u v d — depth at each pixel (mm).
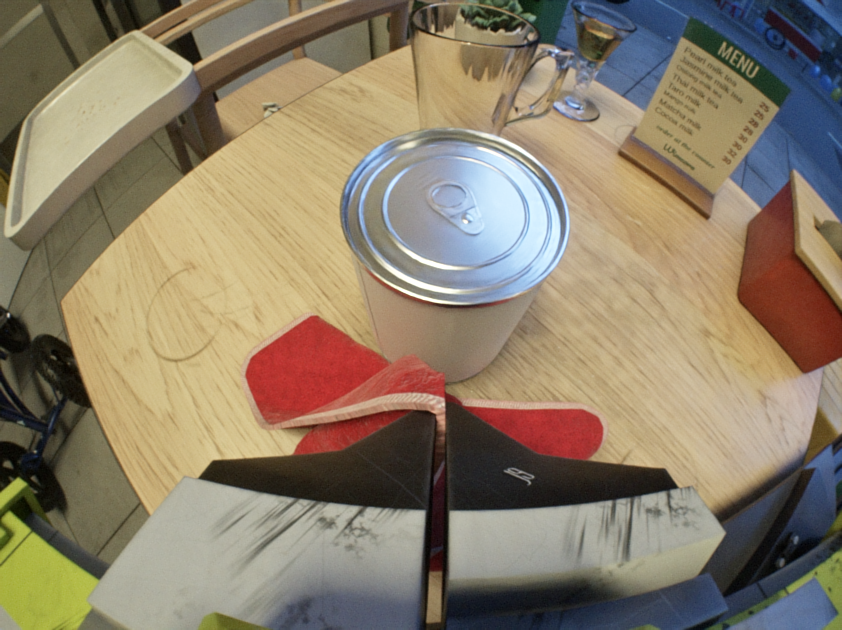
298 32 319
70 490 752
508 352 220
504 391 211
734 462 187
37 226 208
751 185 1332
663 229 262
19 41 772
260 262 244
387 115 306
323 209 261
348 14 340
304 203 264
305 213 260
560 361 218
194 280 238
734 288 242
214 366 214
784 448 186
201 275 240
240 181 275
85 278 241
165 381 209
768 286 201
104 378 207
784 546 114
